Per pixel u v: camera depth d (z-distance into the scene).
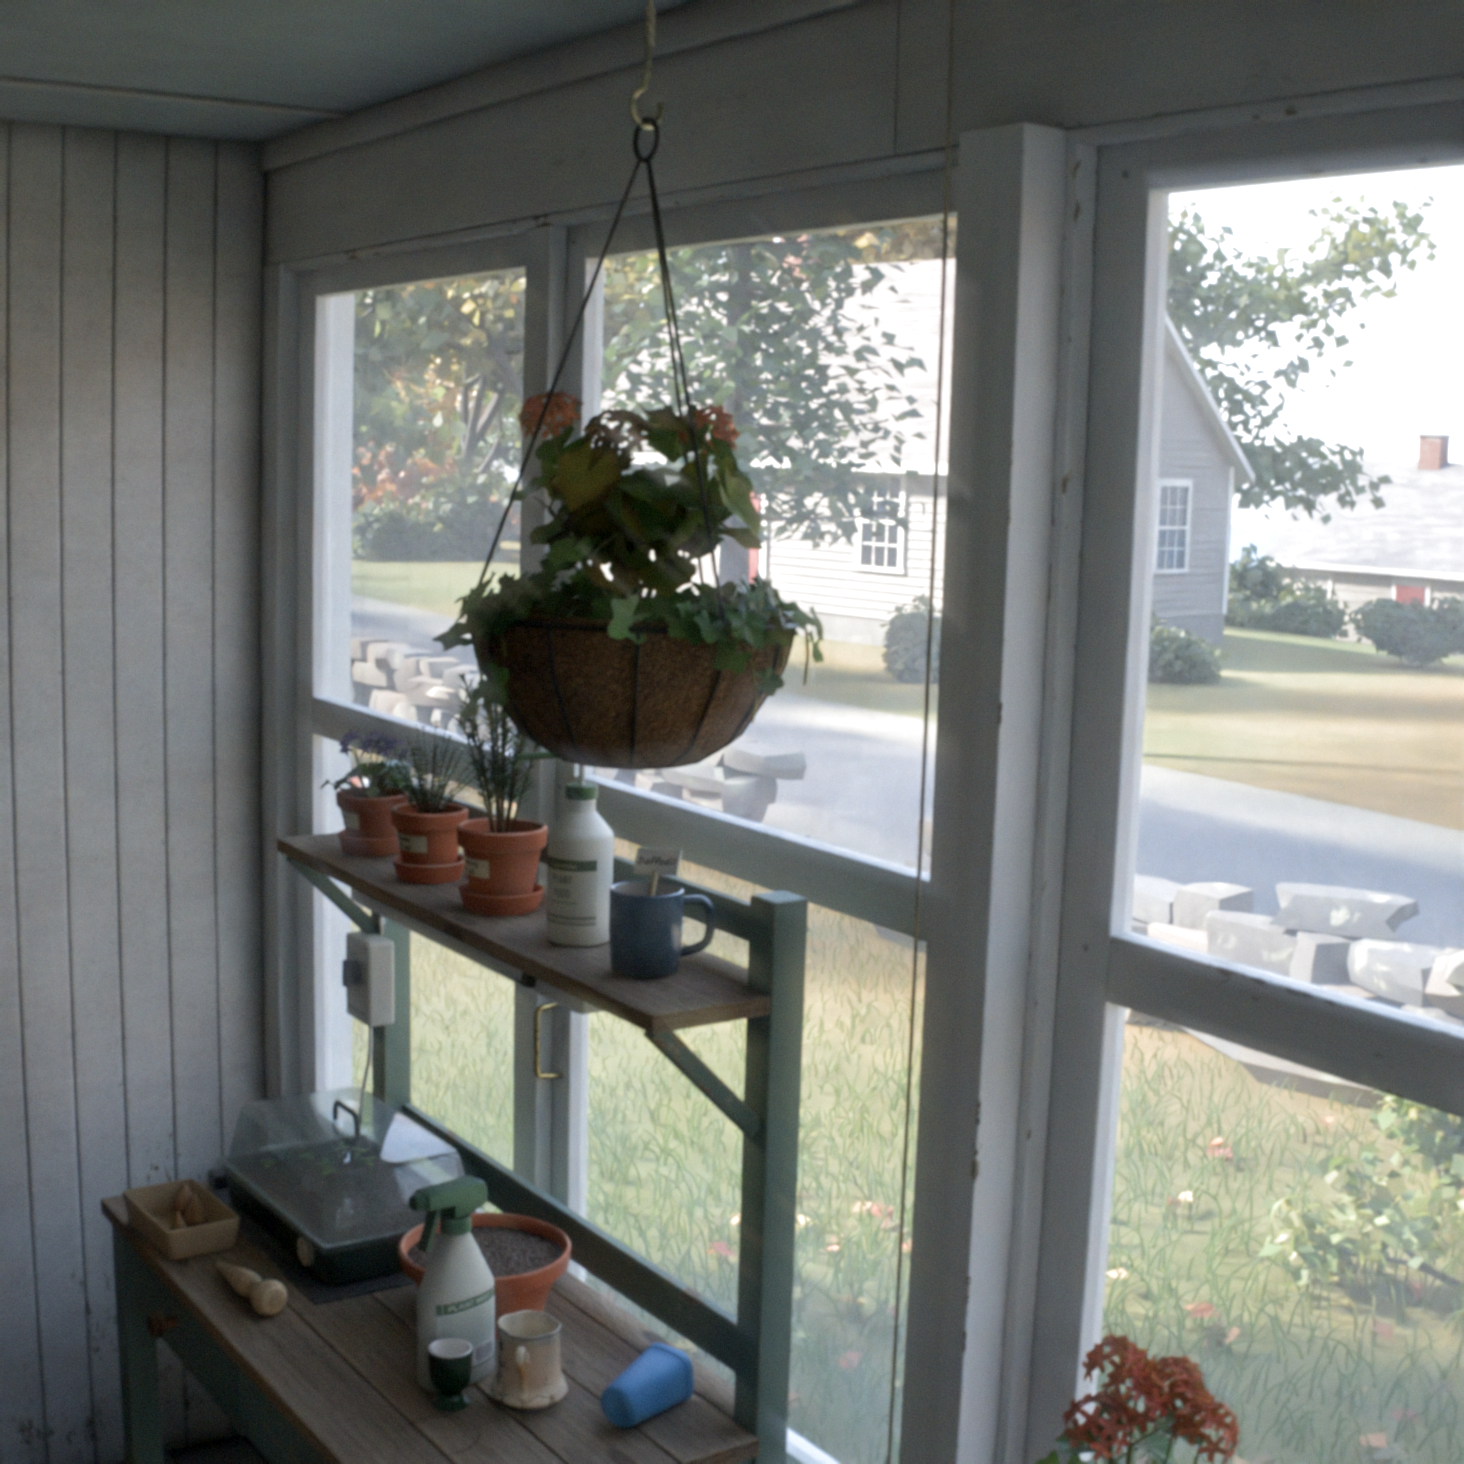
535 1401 2.110
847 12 1.983
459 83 2.670
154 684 3.311
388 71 2.633
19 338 3.100
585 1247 2.440
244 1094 3.503
